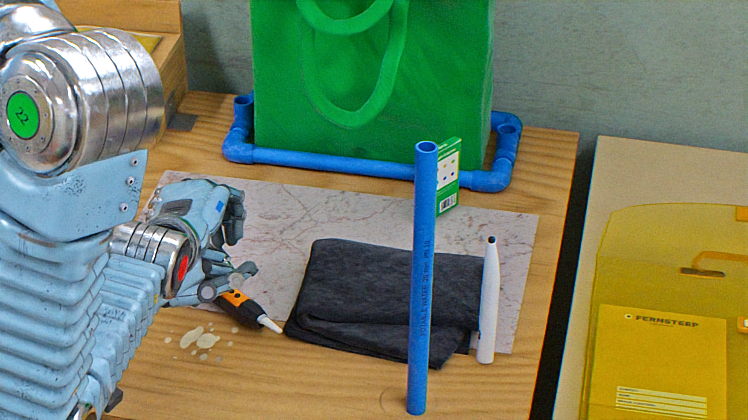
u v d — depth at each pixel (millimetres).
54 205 1015
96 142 992
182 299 1607
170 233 1413
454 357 1619
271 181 1930
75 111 977
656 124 1928
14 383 1141
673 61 1862
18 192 1036
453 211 1832
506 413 1539
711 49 1831
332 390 1600
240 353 1666
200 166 1976
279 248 1810
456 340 1619
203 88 2164
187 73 2158
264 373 1635
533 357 1603
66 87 976
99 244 1060
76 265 1056
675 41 1844
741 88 1848
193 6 2084
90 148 991
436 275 1683
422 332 1483
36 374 1125
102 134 992
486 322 1567
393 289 1671
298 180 1925
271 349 1665
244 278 1624
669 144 1902
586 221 1788
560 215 1804
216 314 1726
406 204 1854
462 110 1814
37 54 989
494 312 1558
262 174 1945
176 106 2092
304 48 1756
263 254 1804
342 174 1925
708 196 1801
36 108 990
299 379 1620
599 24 1871
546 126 1994
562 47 1912
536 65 1943
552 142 1934
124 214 1061
